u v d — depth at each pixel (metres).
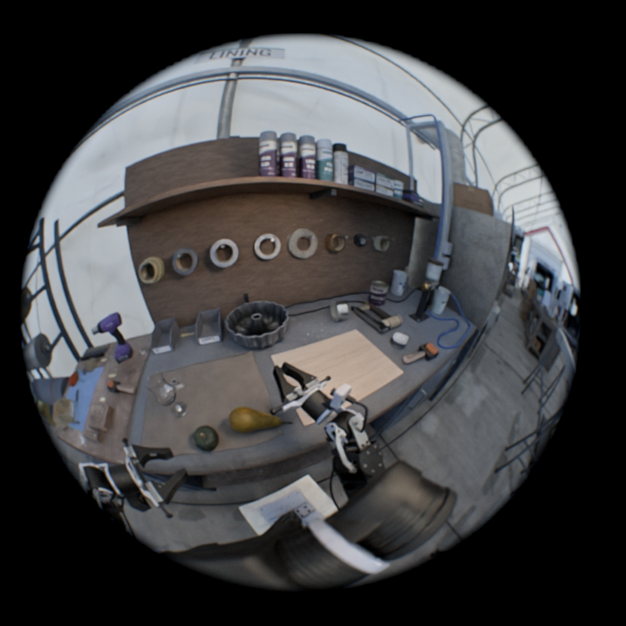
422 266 1.171
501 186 1.720
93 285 0.646
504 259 0.493
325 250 0.900
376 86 0.473
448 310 0.931
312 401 0.304
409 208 0.759
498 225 0.456
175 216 0.536
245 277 0.810
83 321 0.659
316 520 0.072
